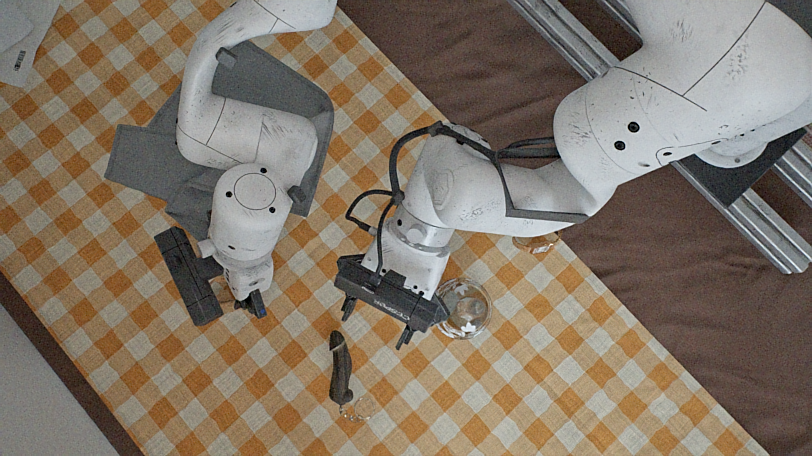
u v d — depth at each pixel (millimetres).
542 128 876
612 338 822
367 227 680
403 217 630
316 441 797
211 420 801
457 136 561
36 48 887
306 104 877
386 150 867
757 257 844
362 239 844
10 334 792
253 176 526
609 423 802
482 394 808
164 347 817
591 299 831
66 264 836
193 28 899
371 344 818
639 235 849
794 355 821
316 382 810
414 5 909
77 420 773
